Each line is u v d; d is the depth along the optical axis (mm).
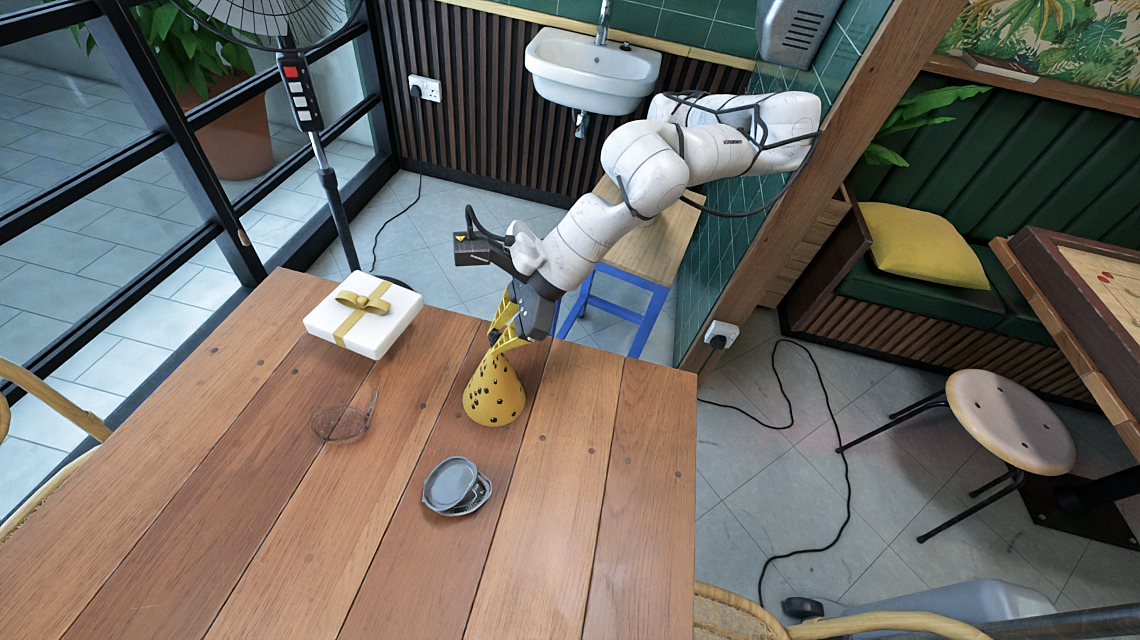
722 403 1747
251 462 663
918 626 665
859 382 1910
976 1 1486
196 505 617
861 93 916
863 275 1665
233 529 604
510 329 613
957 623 621
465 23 1871
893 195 1859
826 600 1255
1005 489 1252
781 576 1360
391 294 781
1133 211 1740
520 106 2069
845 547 1443
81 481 618
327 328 716
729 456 1601
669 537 672
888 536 1486
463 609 579
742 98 725
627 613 600
